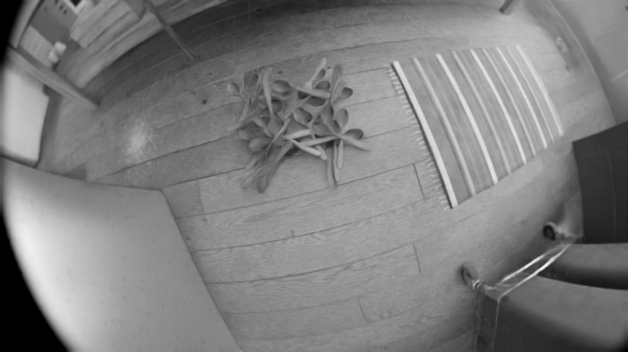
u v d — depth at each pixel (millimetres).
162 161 595
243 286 506
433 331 486
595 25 764
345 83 682
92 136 577
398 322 499
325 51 753
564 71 887
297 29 780
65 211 122
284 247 558
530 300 282
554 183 661
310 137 635
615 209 393
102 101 636
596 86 932
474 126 697
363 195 617
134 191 393
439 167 647
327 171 622
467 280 500
